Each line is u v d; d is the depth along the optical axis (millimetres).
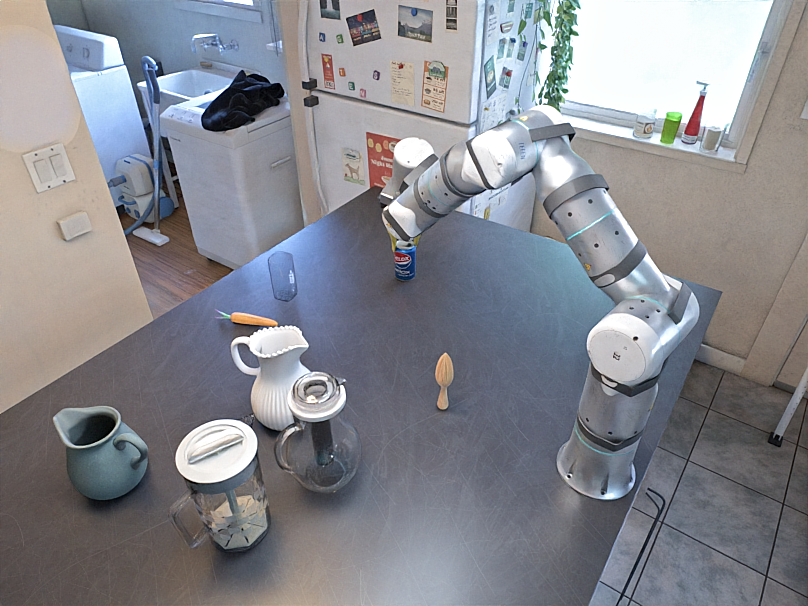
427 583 1034
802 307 2411
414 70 2060
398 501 1167
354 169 2480
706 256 2558
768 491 2229
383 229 2041
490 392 1407
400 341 1560
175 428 1323
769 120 2166
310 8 2195
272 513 1148
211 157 2926
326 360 1502
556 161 1020
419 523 1128
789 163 2197
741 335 2643
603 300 1700
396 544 1093
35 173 1633
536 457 1252
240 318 1605
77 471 1102
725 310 2629
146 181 3761
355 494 1181
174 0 3761
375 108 2251
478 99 2052
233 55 3710
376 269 1839
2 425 1334
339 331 1595
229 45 3607
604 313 1651
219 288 1762
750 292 2523
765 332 2555
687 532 2095
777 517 2140
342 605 1004
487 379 1442
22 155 1592
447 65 1973
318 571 1053
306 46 2302
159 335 1587
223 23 3620
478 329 1598
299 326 1614
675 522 2127
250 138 2847
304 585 1032
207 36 3552
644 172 2536
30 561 1072
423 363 1490
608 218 996
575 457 1171
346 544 1094
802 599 1902
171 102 3491
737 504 2185
